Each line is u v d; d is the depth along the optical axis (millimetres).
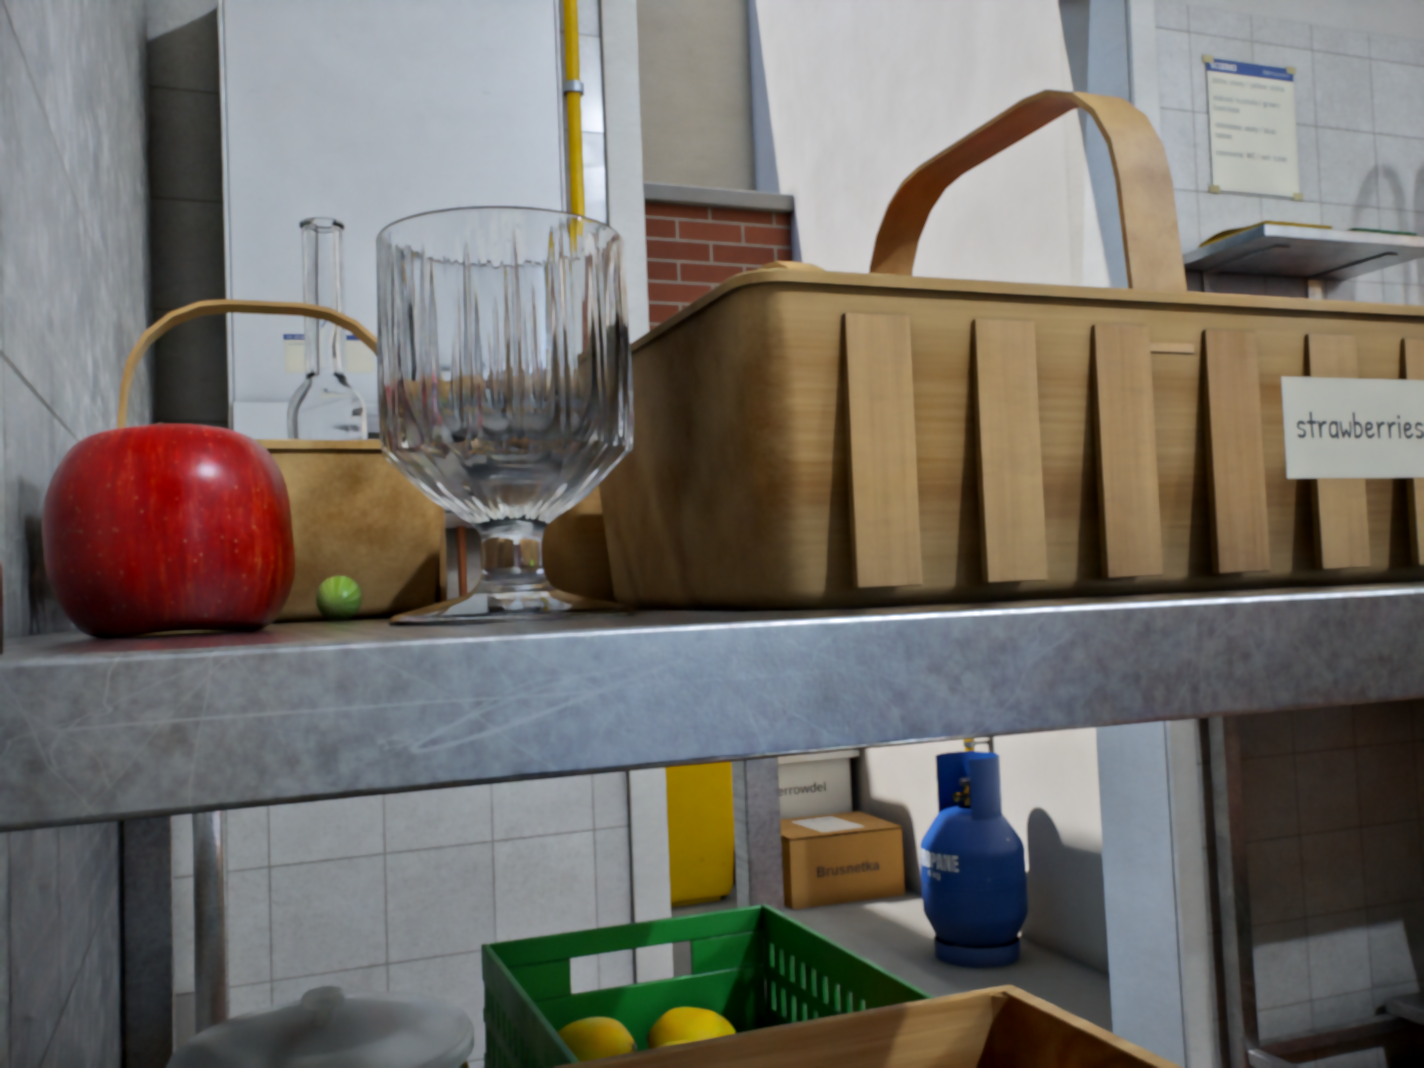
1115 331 406
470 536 1802
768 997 1125
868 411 371
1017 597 401
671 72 4731
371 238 1484
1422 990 2413
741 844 1177
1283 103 2415
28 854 531
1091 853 3027
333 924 1705
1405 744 2436
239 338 1424
